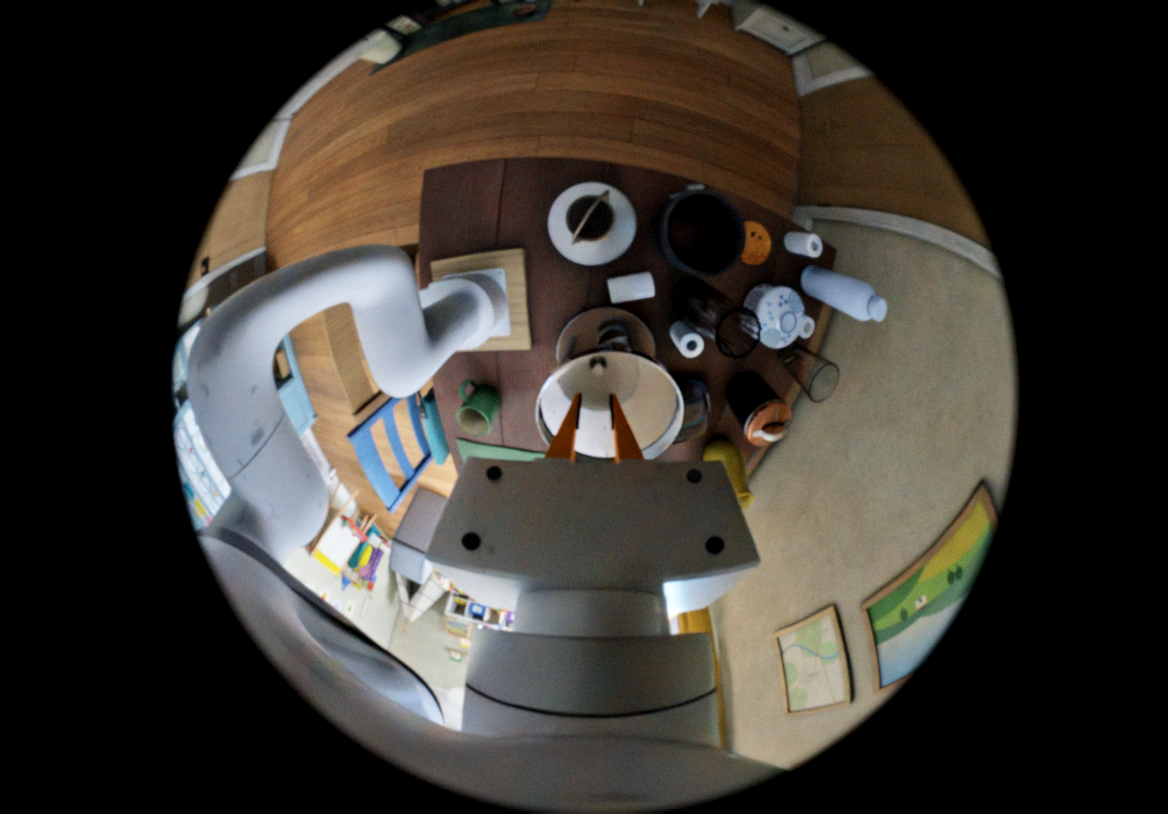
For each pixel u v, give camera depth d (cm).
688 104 63.8
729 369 54.4
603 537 7.2
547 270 44.3
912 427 36.1
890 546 32.6
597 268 44.1
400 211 88.9
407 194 84.4
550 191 36.4
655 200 37.1
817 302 44.3
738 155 76.3
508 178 34.6
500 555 6.5
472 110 63.7
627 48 44.1
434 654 241.7
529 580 6.0
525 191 36.2
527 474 9.3
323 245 87.6
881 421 49.7
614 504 8.3
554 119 71.8
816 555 63.8
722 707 53.9
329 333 34.6
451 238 39.8
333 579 162.2
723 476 9.1
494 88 57.4
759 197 86.9
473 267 41.9
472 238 40.3
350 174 67.0
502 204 37.2
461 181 33.9
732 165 80.0
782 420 43.9
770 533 95.2
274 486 6.2
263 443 5.9
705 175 84.9
